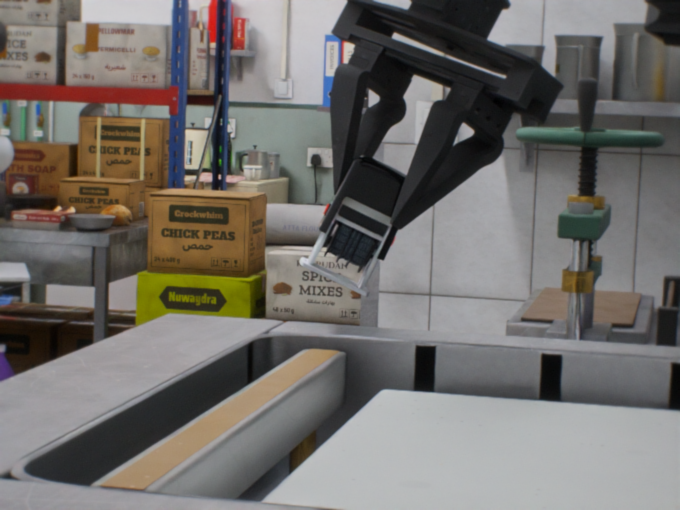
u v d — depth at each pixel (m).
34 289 7.970
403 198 0.935
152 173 5.552
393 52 0.966
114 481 0.503
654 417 0.719
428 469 0.605
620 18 3.150
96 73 5.552
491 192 3.234
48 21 5.584
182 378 0.662
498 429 0.682
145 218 5.460
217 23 5.956
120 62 5.529
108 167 5.585
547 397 0.766
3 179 5.553
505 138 3.218
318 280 4.817
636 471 0.614
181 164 5.502
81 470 0.555
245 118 7.665
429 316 3.283
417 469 0.605
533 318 2.315
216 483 0.558
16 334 5.703
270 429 0.628
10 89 5.607
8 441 0.533
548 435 0.673
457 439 0.659
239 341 0.756
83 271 4.931
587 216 1.960
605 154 3.180
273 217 5.617
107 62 5.539
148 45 5.507
